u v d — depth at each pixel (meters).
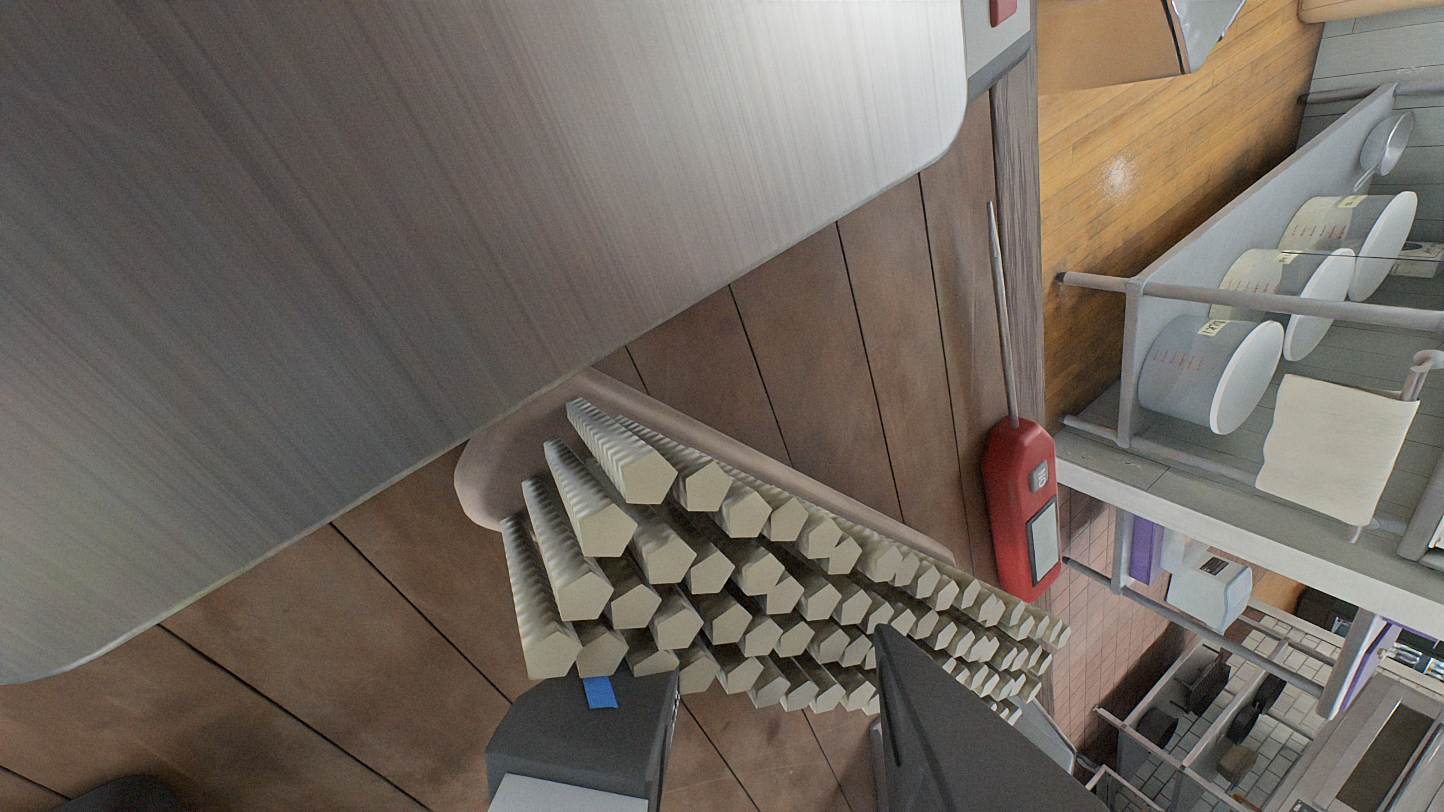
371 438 0.079
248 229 0.066
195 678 0.125
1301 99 2.259
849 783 0.300
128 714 0.121
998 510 0.268
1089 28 1.115
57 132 0.056
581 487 0.101
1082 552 2.704
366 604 0.139
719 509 0.109
